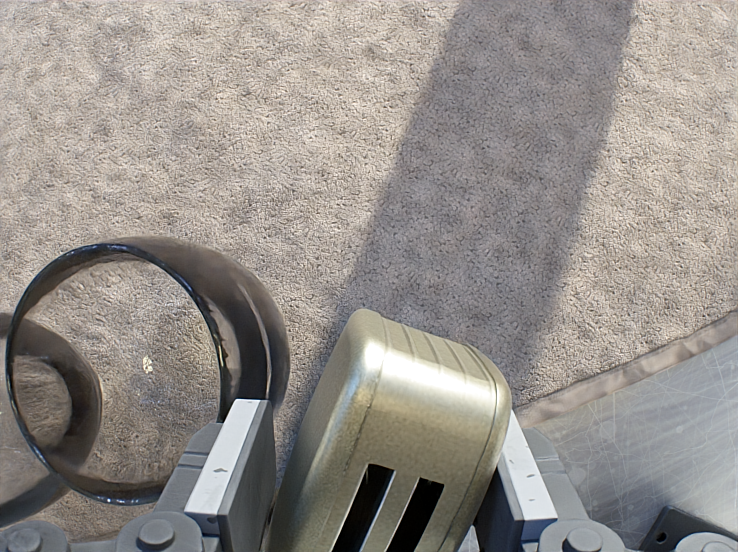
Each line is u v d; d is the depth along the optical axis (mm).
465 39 230
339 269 231
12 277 248
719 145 217
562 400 221
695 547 61
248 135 237
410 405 80
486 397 84
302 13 237
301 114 235
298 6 237
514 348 224
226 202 238
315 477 79
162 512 71
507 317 224
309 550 81
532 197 225
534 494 77
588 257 222
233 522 76
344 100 234
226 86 239
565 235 223
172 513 71
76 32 250
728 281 215
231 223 238
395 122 231
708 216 217
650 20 222
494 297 225
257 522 92
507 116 227
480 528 94
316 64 236
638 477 221
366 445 80
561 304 222
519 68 227
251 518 88
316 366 232
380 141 232
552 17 226
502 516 78
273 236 235
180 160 241
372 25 234
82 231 245
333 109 234
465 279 226
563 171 224
